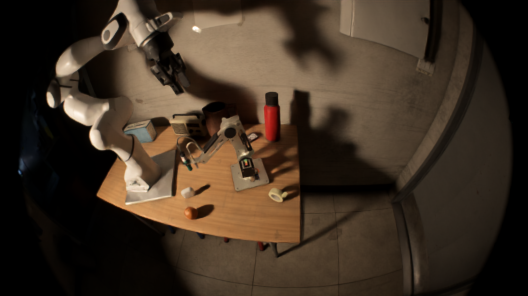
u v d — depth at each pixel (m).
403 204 1.154
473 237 0.250
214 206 0.587
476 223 0.266
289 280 0.915
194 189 0.640
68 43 0.253
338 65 0.643
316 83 0.726
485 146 0.281
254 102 0.837
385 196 1.288
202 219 0.550
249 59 0.671
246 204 0.591
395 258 0.871
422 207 0.877
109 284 0.655
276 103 0.666
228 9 0.497
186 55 0.654
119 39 0.223
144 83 0.757
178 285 0.851
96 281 0.601
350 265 0.931
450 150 0.625
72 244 0.541
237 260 1.034
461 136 0.508
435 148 0.713
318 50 0.608
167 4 0.442
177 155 0.778
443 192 0.663
